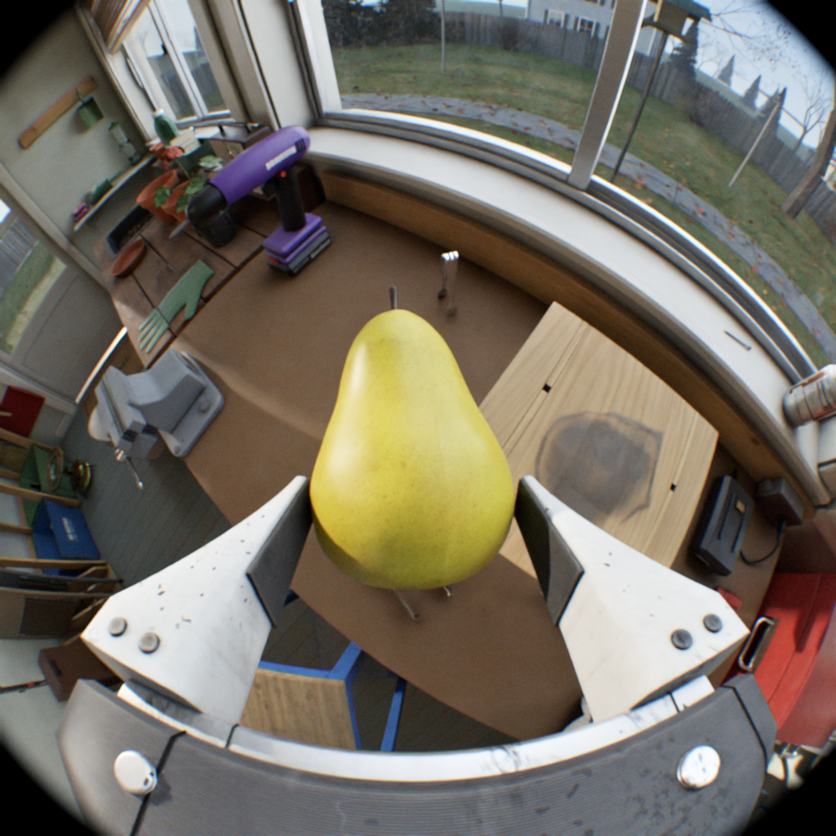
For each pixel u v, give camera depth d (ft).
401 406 0.271
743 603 0.900
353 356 0.327
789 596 0.728
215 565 0.167
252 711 0.913
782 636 0.603
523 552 0.549
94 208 2.719
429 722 2.922
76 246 3.089
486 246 1.461
